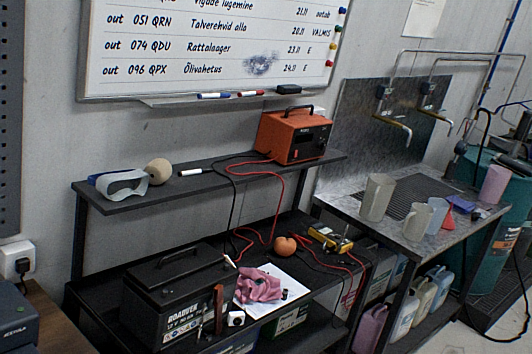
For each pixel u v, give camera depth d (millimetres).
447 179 3237
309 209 2672
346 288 2718
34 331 1313
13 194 1409
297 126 1949
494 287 3718
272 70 1976
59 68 1372
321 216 2800
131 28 1460
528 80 4497
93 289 1679
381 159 2988
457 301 3411
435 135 3489
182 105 1623
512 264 3964
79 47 1378
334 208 2528
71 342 1389
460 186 3196
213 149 1947
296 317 2301
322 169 2551
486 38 3412
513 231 3357
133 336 1528
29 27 1271
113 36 1431
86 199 1493
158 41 1545
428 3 2647
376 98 2640
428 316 3193
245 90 1909
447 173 3228
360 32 2322
